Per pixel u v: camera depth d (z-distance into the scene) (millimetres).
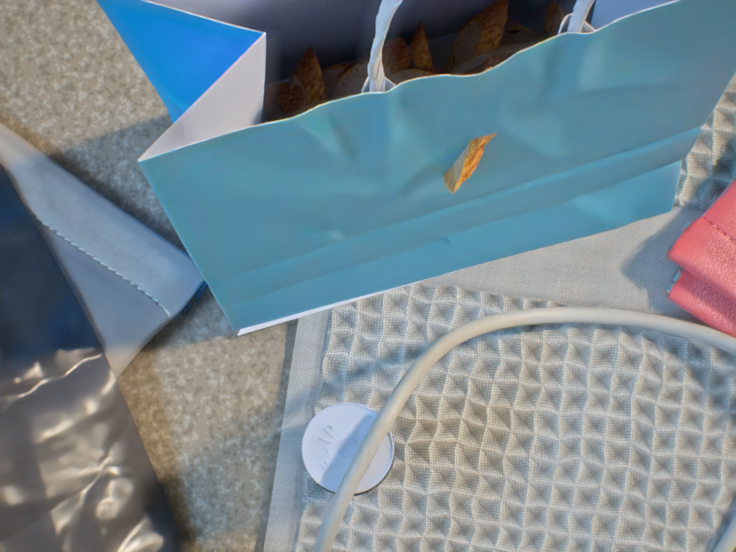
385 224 514
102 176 604
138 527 573
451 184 471
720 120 602
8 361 567
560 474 587
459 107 419
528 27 606
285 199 448
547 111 447
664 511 585
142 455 580
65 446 566
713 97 486
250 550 587
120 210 595
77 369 574
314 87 550
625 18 393
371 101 396
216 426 592
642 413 589
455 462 587
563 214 569
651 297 594
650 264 595
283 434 589
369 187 462
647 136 507
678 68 445
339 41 561
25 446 561
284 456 588
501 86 412
